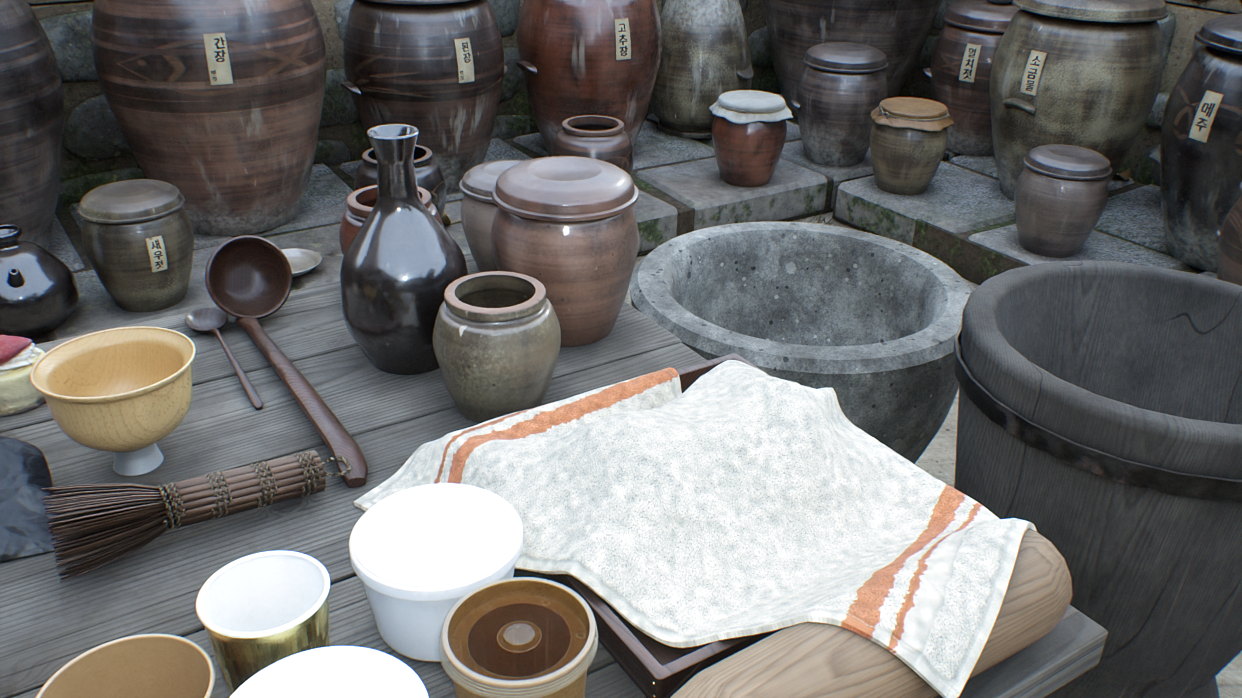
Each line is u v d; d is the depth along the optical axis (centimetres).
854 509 81.7
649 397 97.4
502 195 106.6
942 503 82.2
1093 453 89.4
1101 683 103.0
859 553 78.5
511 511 73.8
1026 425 93.4
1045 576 70.1
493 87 286.3
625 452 76.8
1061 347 115.9
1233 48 234.9
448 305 94.6
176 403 87.1
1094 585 96.6
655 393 97.7
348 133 323.5
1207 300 111.7
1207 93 240.9
